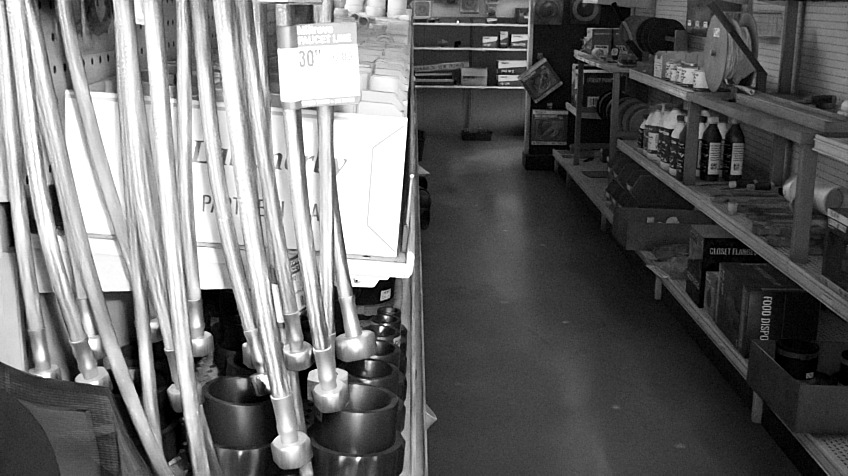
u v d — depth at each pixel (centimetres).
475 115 881.7
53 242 62.1
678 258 392.0
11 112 66.0
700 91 400.6
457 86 845.7
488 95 878.1
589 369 335.3
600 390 317.7
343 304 74.2
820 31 372.9
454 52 870.0
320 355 64.2
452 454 271.9
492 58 871.4
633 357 347.1
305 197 60.9
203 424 72.9
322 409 65.1
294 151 59.9
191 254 74.7
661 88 448.5
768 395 264.7
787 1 386.1
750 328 300.5
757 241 310.1
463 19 864.1
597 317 389.7
